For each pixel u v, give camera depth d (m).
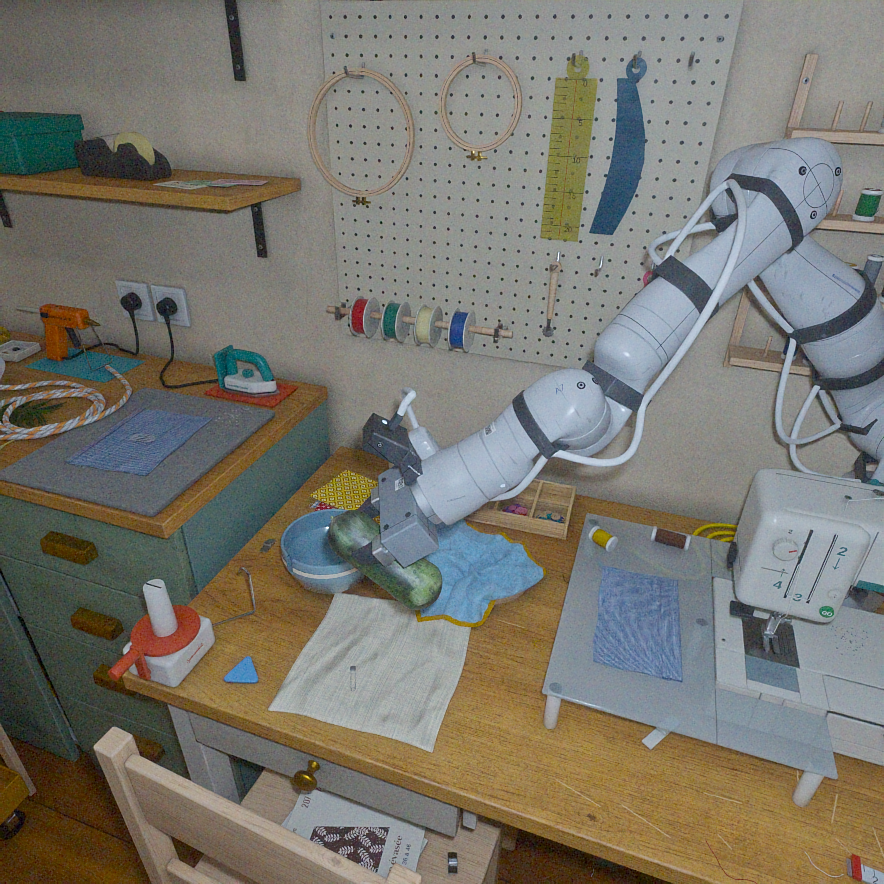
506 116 0.962
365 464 1.319
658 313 0.613
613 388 0.621
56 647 1.251
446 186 1.042
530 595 0.998
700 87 0.865
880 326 0.723
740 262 0.610
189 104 1.140
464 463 0.638
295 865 0.626
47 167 1.135
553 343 1.112
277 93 1.078
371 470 1.300
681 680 0.769
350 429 1.379
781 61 0.837
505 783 0.734
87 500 0.952
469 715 0.810
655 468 1.183
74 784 1.494
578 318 1.075
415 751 0.766
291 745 0.795
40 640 1.259
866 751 0.752
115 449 1.057
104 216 1.321
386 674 0.861
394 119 1.018
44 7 1.142
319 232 1.177
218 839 0.676
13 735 1.496
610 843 0.679
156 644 0.826
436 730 0.788
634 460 1.189
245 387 1.248
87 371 1.353
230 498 1.066
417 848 0.950
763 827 0.696
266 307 1.297
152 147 1.099
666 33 0.849
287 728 0.789
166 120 1.170
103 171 1.093
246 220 1.215
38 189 1.069
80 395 1.244
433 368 1.237
